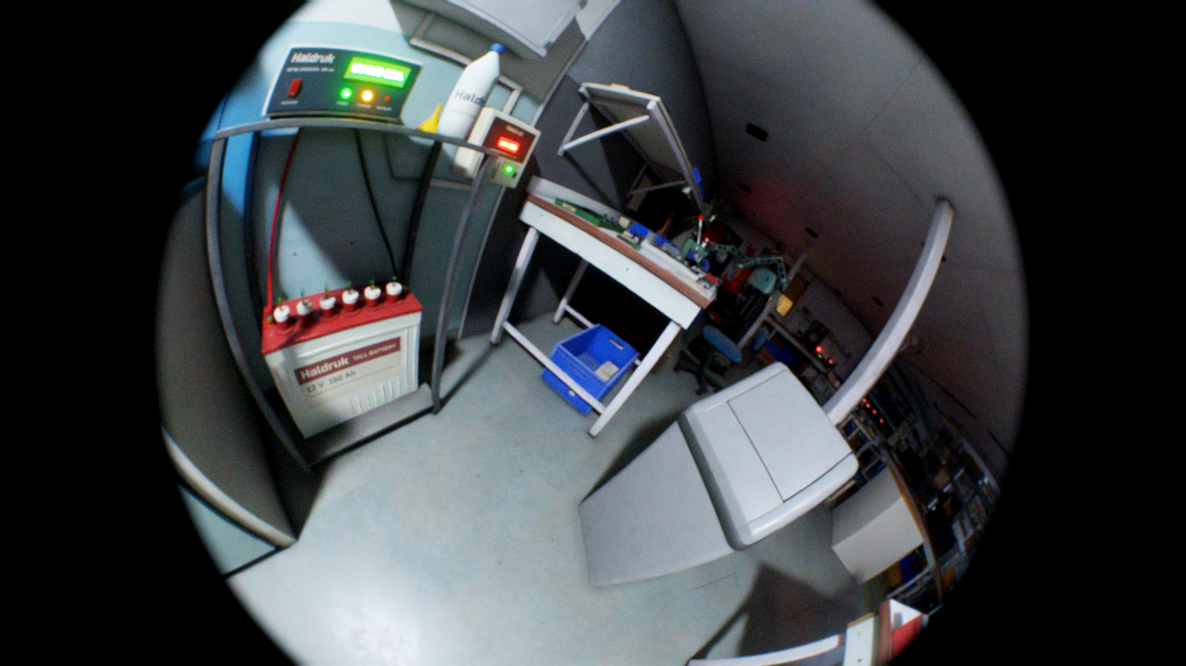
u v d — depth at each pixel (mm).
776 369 515
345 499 429
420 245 763
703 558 357
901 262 1114
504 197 938
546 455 997
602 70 726
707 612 567
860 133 558
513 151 696
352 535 361
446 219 787
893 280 1462
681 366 2131
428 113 447
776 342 4585
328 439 474
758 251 4903
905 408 3082
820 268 3600
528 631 392
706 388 1993
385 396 694
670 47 778
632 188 1690
